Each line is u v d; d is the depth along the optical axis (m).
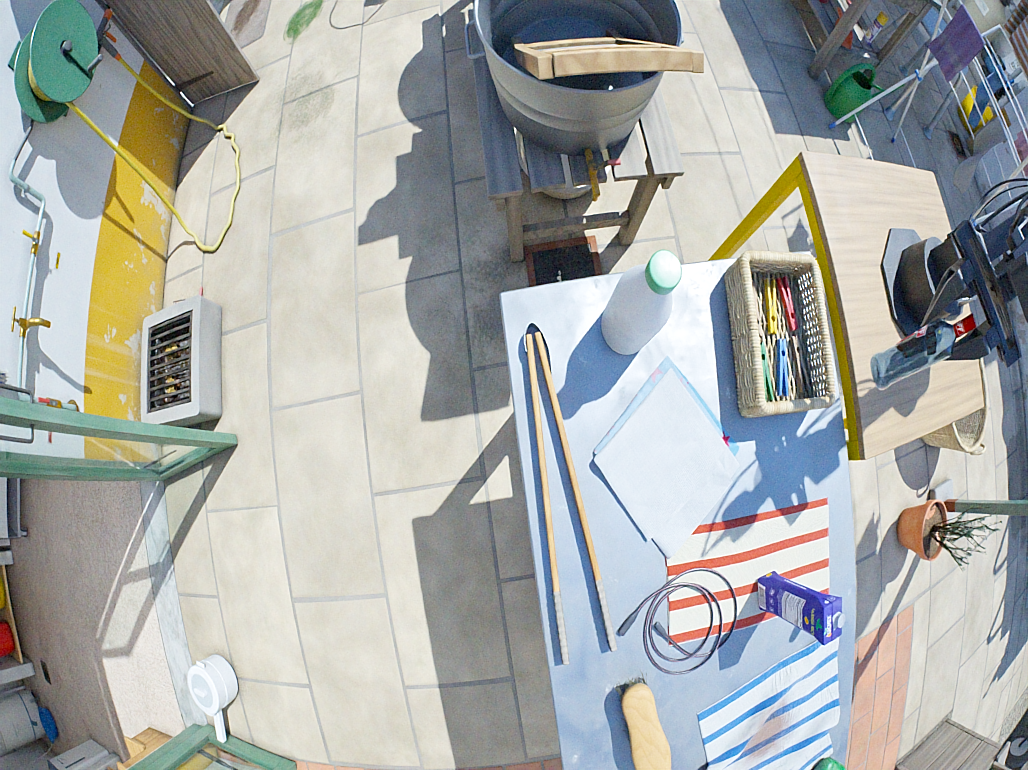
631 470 0.573
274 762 1.180
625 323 0.491
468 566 1.352
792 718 0.527
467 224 1.491
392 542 1.360
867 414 0.559
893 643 1.282
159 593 1.309
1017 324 1.431
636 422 0.576
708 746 0.525
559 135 0.936
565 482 0.579
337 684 1.292
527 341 0.580
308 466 1.389
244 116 1.579
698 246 1.485
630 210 1.298
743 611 0.552
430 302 1.457
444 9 1.634
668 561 0.563
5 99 0.388
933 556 1.158
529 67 0.708
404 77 1.581
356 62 1.597
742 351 0.571
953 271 0.318
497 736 1.275
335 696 1.286
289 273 1.476
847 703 0.526
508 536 1.364
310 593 1.334
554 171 1.022
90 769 0.889
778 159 1.541
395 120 1.554
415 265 1.474
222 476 1.380
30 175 0.610
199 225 1.511
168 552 1.334
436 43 1.604
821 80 1.613
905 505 1.360
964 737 0.978
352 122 1.555
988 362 1.440
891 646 1.281
